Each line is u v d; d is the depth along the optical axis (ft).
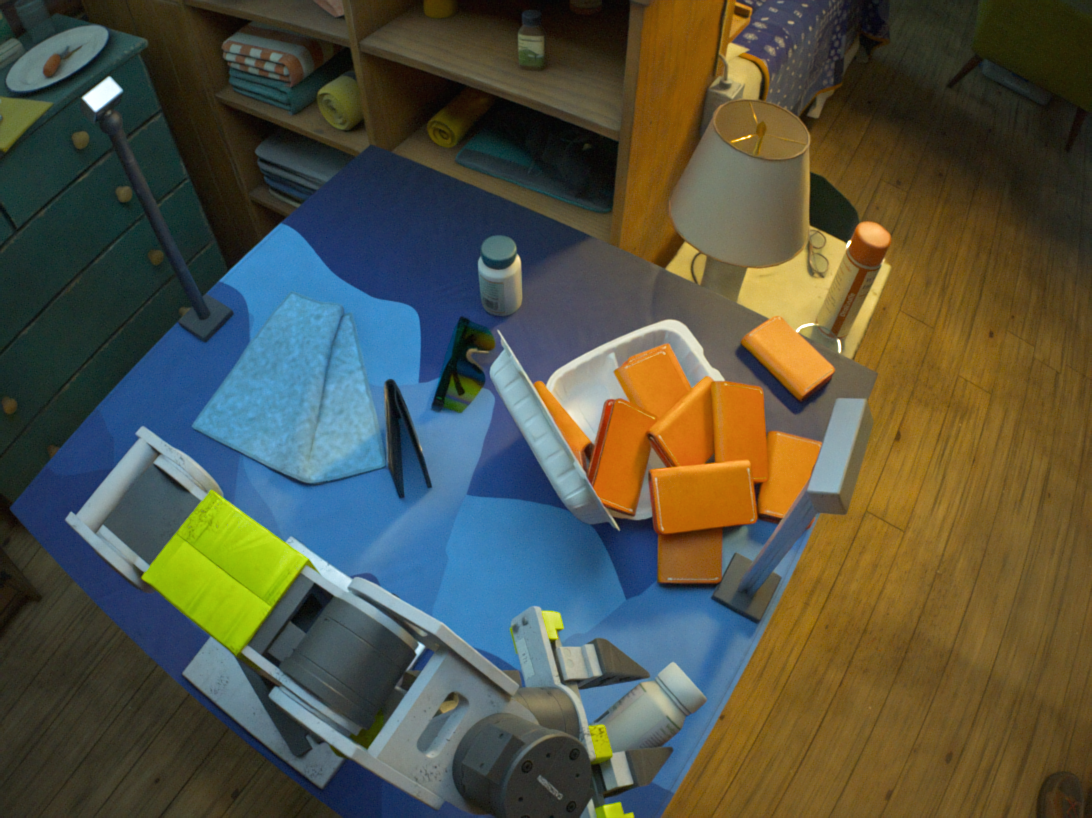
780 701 5.043
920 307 7.030
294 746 2.265
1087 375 6.584
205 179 6.027
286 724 2.305
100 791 4.571
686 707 1.622
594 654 1.610
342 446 2.943
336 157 5.266
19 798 4.476
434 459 2.928
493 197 3.719
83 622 5.305
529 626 1.625
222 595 1.228
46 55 4.374
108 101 2.218
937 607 5.368
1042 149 8.691
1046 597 5.336
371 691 1.163
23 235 4.275
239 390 3.089
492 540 2.746
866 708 4.970
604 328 3.268
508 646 2.532
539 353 3.197
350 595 1.230
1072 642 5.097
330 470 2.885
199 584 1.237
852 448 1.715
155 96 4.732
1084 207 8.060
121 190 4.788
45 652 5.139
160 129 4.920
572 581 2.659
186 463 1.349
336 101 4.395
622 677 1.648
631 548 2.725
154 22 4.602
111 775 4.648
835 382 3.113
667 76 3.235
